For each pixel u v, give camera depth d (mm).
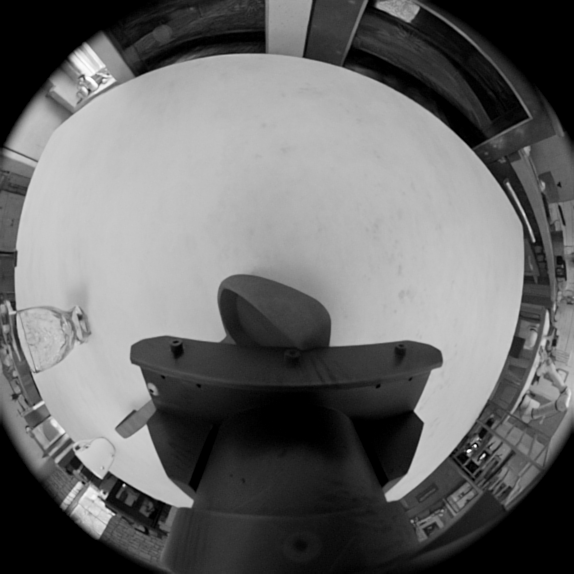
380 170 138
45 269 101
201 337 138
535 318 931
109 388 132
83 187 104
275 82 117
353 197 138
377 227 142
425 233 147
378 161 137
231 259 135
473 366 181
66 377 119
